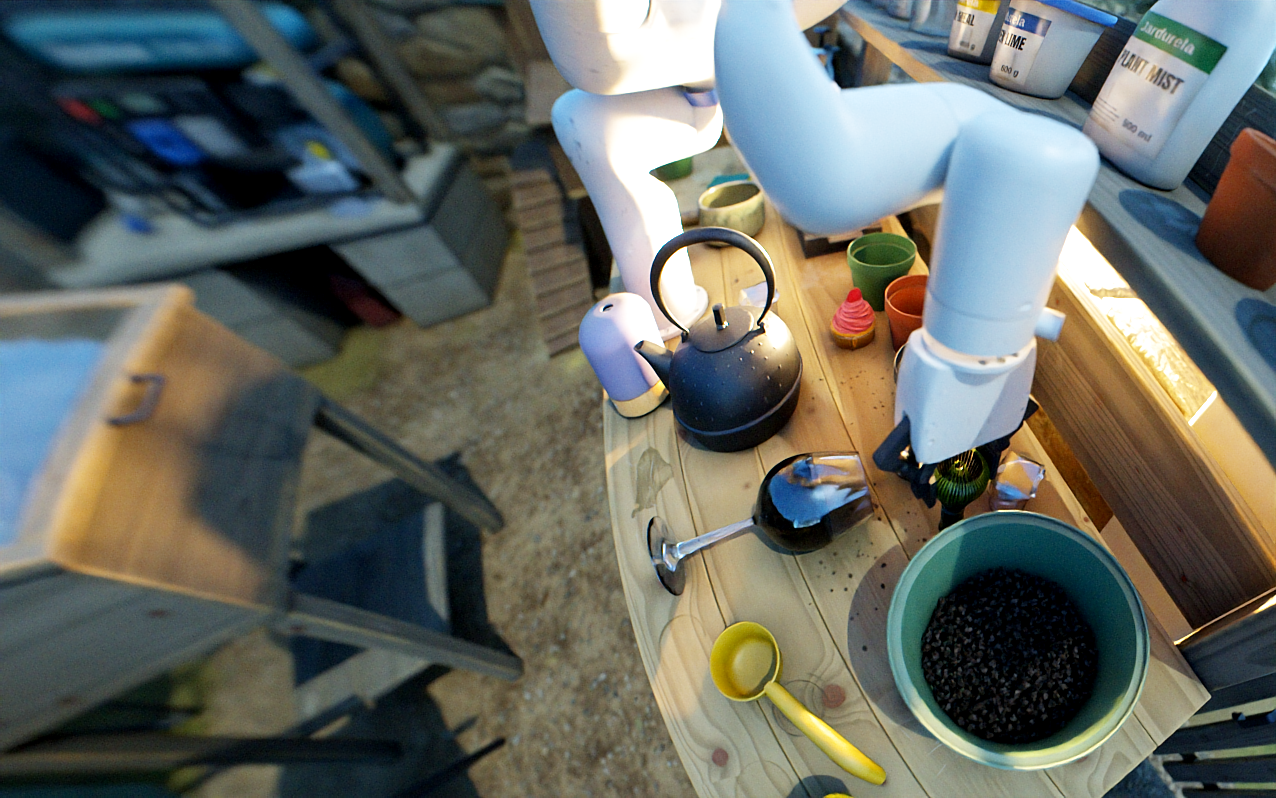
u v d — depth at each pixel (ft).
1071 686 1.437
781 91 0.205
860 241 1.348
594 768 1.586
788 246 1.390
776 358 1.009
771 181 0.310
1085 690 1.514
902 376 0.796
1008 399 0.985
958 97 0.409
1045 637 1.466
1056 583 1.546
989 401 0.933
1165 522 1.794
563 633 1.646
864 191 0.383
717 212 0.964
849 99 0.268
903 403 0.845
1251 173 0.580
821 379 1.360
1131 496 1.862
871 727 1.146
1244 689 2.791
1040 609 1.481
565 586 1.730
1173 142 0.688
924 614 1.238
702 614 0.931
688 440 0.997
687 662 0.863
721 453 1.073
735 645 0.945
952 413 0.878
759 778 0.902
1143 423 1.612
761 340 0.937
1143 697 1.667
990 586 1.414
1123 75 0.592
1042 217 0.536
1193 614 1.952
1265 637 1.473
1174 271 0.677
